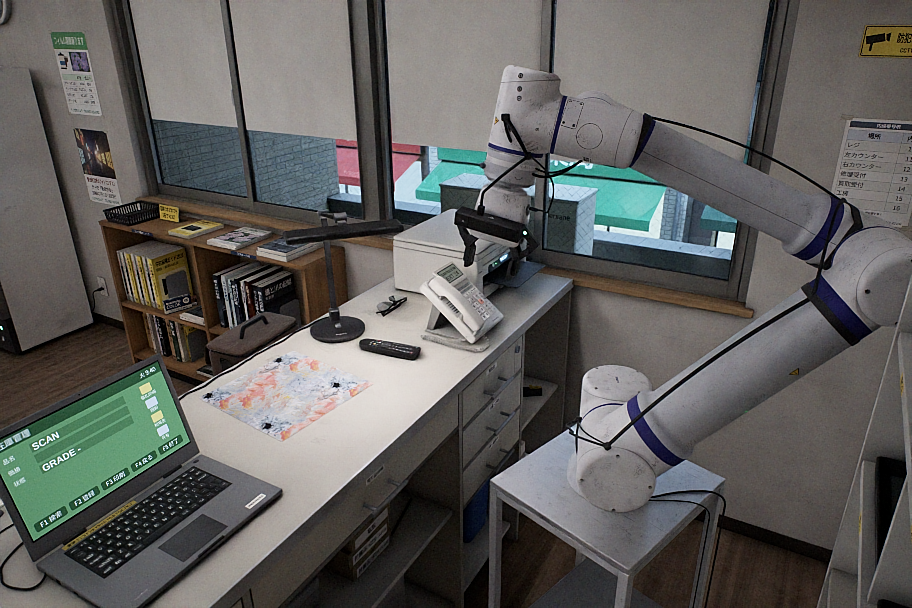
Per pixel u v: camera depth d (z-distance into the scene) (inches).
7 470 45.79
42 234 152.45
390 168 111.72
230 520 50.59
